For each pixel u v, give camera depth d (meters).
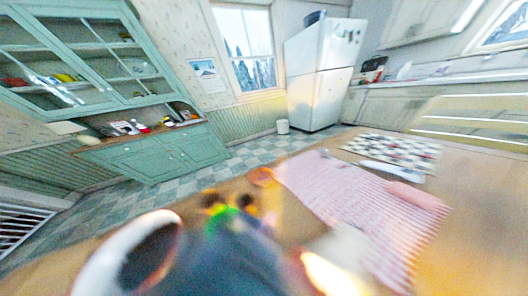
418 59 1.467
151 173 1.365
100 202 1.348
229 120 1.861
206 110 1.604
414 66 1.501
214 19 1.151
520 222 0.238
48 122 0.903
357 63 1.971
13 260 0.906
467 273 0.193
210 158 1.618
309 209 0.324
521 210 0.255
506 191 0.296
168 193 1.314
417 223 0.257
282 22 1.420
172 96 1.143
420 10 1.146
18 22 0.646
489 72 1.132
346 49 1.342
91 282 0.217
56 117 0.896
